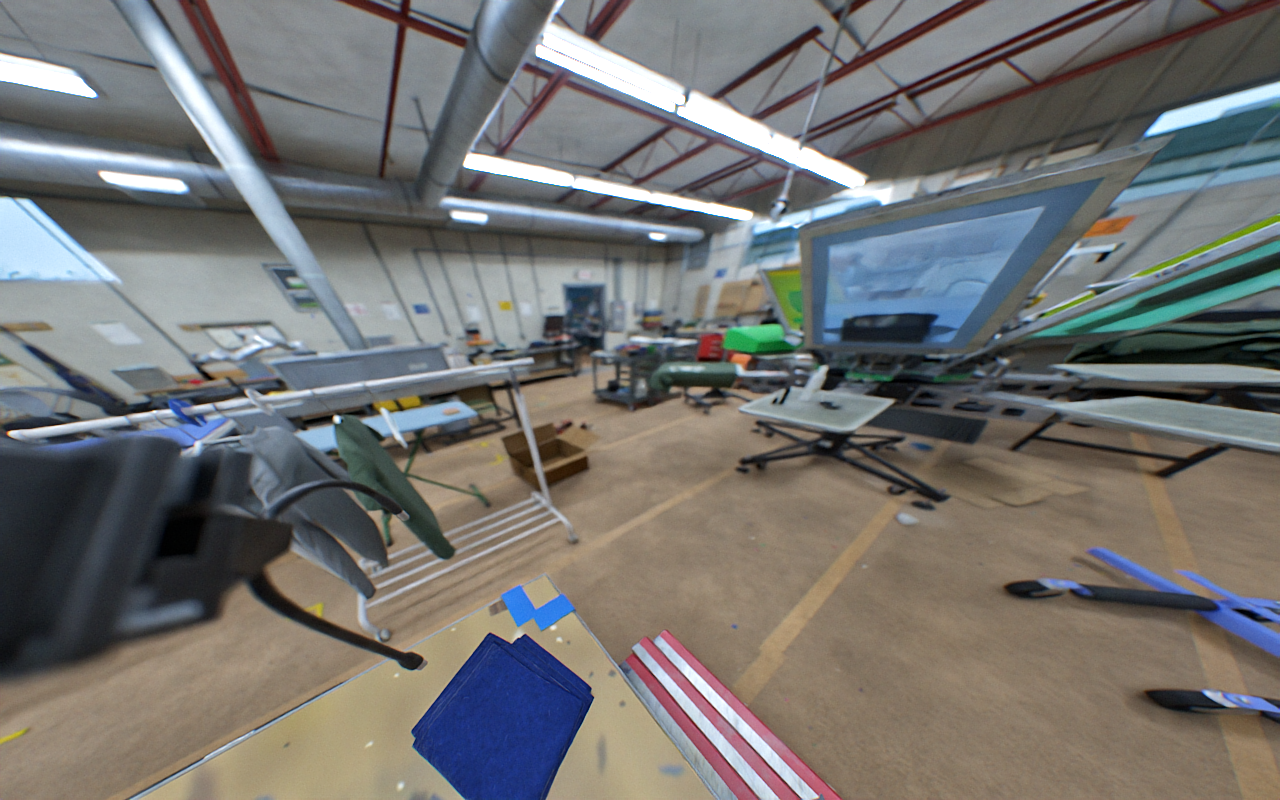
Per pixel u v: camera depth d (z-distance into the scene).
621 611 1.149
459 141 1.919
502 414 3.712
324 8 1.519
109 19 1.501
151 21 1.179
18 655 0.052
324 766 0.283
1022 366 3.299
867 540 1.400
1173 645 0.921
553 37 1.454
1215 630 0.952
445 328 4.476
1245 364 1.433
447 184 2.477
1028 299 1.527
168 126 2.250
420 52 1.796
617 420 3.215
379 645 0.180
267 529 0.112
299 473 0.790
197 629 1.199
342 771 0.279
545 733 0.285
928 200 0.693
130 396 3.154
